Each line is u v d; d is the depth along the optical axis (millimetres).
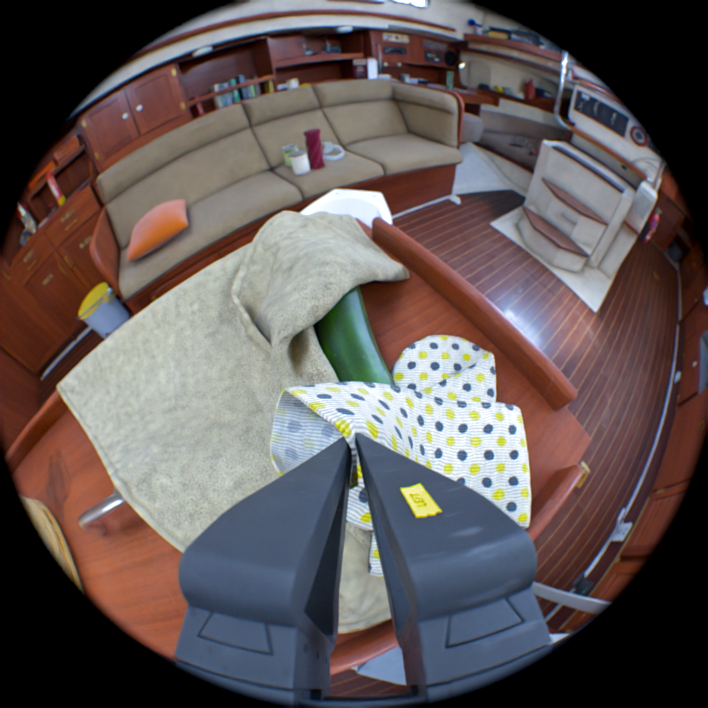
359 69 1295
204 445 190
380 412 140
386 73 1647
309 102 1141
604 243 1143
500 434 181
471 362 229
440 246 1409
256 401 219
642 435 756
